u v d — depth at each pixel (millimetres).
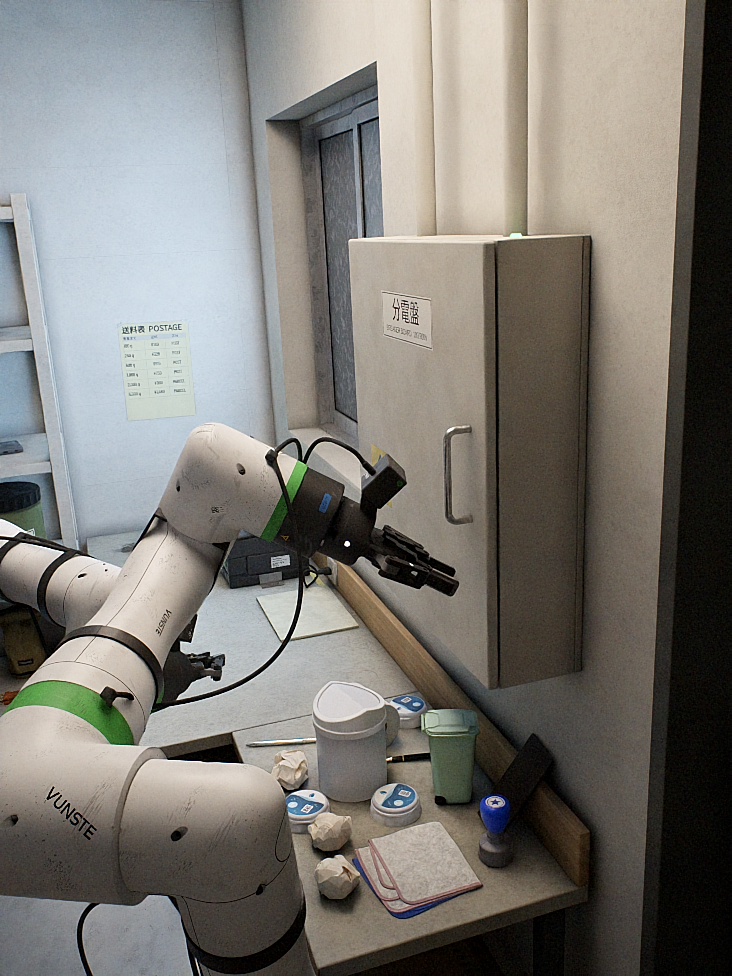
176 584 1019
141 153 2628
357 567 2246
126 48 2546
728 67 868
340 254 2494
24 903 1493
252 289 2833
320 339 2715
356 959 1178
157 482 2890
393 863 1323
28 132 2519
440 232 1496
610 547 1133
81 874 696
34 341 2279
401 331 1324
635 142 976
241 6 2611
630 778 1161
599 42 1013
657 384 997
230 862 688
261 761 1614
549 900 1264
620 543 1110
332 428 2711
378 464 1097
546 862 1330
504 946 1654
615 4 977
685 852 1125
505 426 1106
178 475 1054
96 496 2837
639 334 1016
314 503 1049
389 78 1616
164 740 1695
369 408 1518
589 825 1283
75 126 2553
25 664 2687
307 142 2556
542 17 1117
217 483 1032
